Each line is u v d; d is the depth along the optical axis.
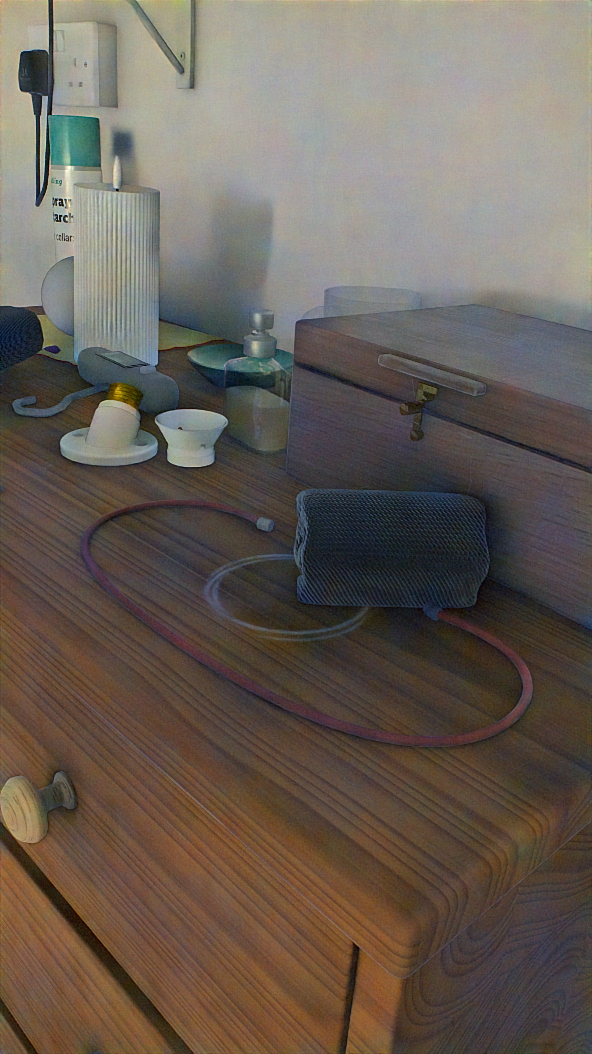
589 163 0.641
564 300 0.680
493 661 0.392
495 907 0.327
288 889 0.329
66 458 0.588
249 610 0.419
